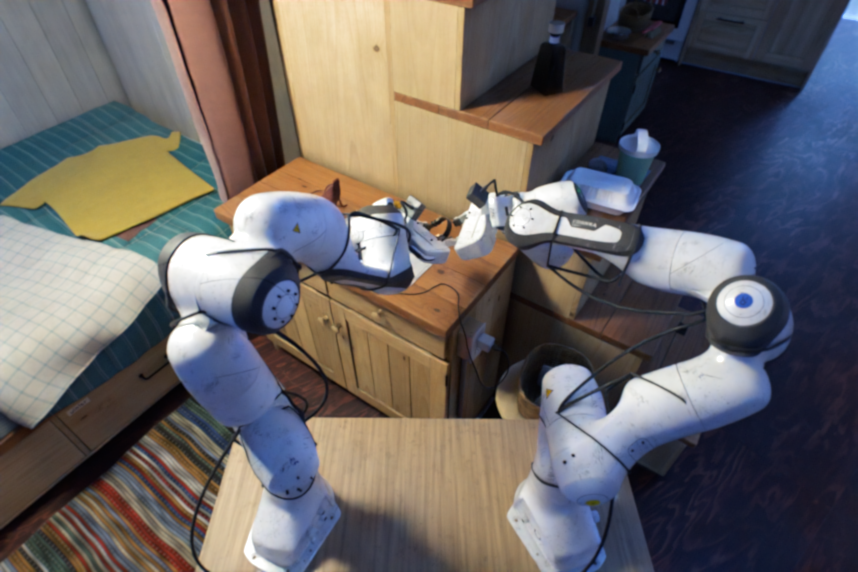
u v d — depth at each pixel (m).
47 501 1.797
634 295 1.664
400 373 1.651
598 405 0.886
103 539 1.697
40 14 2.334
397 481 1.187
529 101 1.411
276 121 1.909
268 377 0.797
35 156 2.329
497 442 1.251
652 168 1.677
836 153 3.300
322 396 2.079
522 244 0.972
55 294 1.647
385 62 1.428
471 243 1.108
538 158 1.380
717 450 1.883
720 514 1.722
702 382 0.767
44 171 2.232
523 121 1.331
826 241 2.694
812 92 3.918
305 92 1.700
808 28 3.695
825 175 3.126
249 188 1.758
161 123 2.735
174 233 1.885
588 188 1.484
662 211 2.902
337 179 1.489
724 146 3.385
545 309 1.637
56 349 1.543
